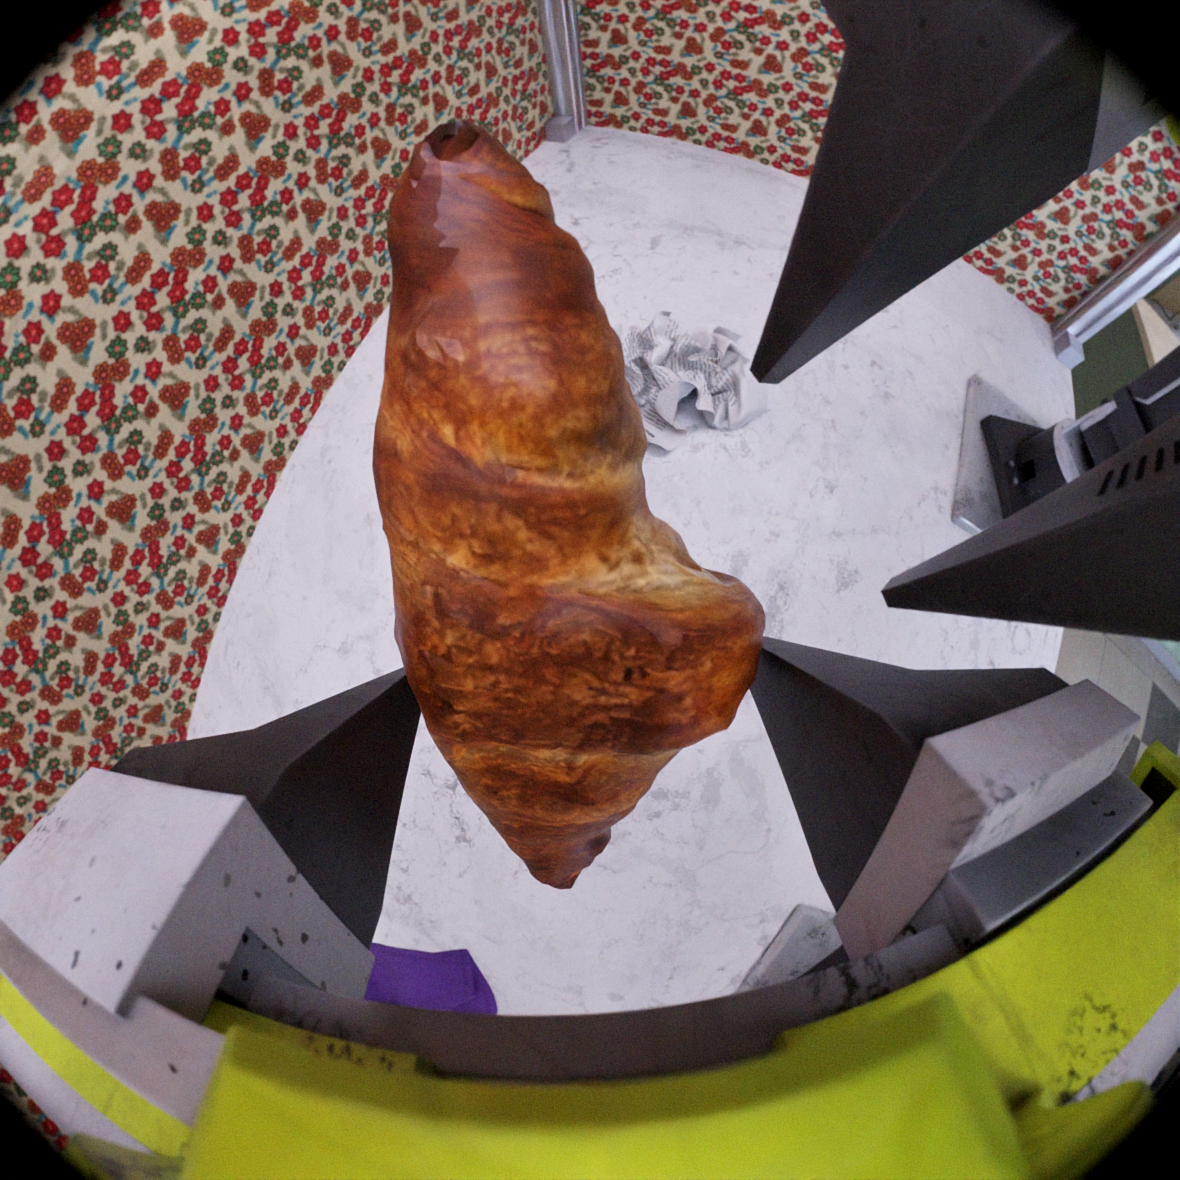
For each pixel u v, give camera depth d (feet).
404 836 1.175
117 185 0.334
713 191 1.381
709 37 0.829
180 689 1.203
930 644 1.114
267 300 0.935
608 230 1.380
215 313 0.801
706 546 1.206
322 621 1.275
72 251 0.338
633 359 1.209
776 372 0.171
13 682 0.533
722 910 1.075
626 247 1.361
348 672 1.248
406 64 0.691
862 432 1.207
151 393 0.741
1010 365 1.187
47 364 0.423
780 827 1.094
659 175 1.414
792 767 0.231
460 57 0.802
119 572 0.842
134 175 0.353
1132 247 0.517
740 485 1.219
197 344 0.802
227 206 0.626
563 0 0.739
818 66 0.776
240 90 0.401
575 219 1.401
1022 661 1.067
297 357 1.167
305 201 0.821
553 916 1.113
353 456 1.336
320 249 0.988
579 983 1.075
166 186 0.443
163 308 0.647
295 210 0.815
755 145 1.311
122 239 0.434
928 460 1.178
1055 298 1.046
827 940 0.977
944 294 1.246
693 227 1.356
